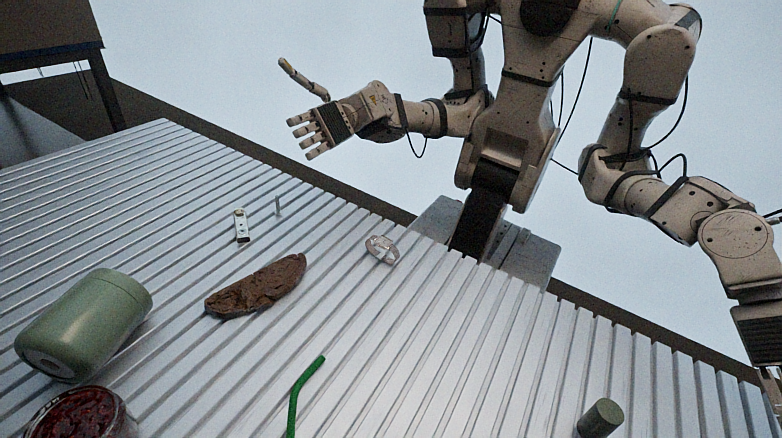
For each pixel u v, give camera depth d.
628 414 0.542
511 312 0.650
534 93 0.839
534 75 0.817
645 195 0.694
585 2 0.696
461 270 0.716
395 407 0.510
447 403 0.511
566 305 0.677
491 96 0.986
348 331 0.581
